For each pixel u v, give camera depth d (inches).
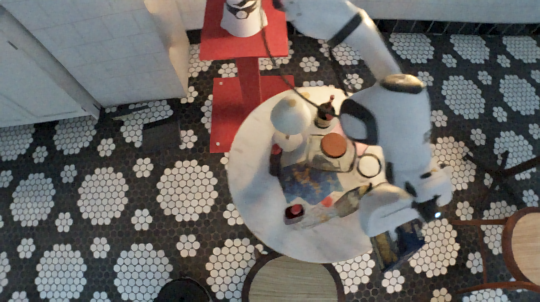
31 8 41.33
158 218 63.70
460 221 59.69
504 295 56.57
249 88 59.43
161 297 51.05
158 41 54.61
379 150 37.93
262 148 38.03
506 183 62.51
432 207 18.31
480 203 62.64
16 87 53.77
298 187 36.19
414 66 78.60
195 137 70.69
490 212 63.62
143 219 63.56
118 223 63.09
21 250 59.97
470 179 66.73
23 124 67.62
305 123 31.16
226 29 44.67
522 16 76.56
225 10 41.65
